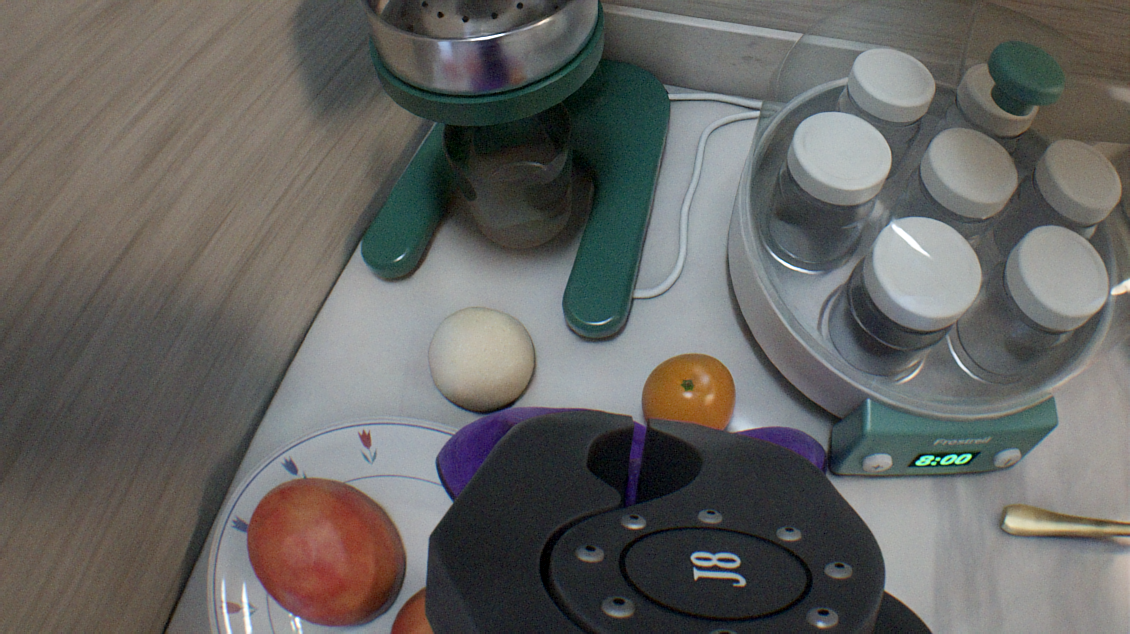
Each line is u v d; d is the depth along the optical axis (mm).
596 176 371
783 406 266
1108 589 142
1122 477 199
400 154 381
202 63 195
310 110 276
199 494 150
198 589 113
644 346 293
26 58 106
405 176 351
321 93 285
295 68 260
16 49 101
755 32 442
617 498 67
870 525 205
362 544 150
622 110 424
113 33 145
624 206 351
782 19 445
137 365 139
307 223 274
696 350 294
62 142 120
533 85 238
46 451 78
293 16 255
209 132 200
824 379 233
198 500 147
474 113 229
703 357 252
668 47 461
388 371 256
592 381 272
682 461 98
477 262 327
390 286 302
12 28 99
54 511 69
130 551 94
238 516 149
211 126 201
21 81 103
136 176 156
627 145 396
